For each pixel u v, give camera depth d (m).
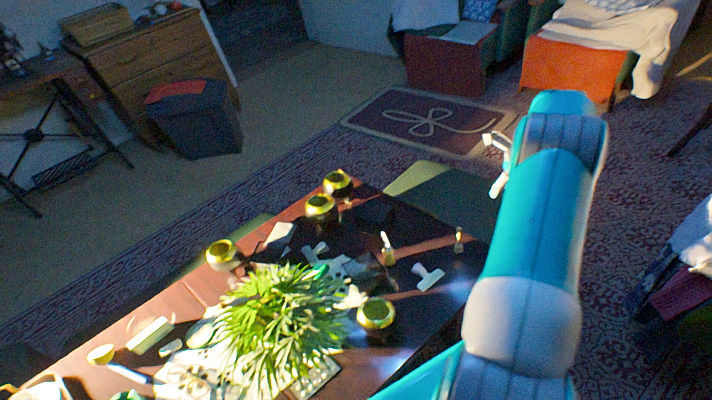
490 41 2.328
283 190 2.225
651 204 1.754
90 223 2.301
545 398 0.330
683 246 1.023
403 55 2.786
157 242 2.088
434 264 1.040
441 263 1.039
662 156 1.948
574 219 0.391
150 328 0.988
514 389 0.339
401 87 2.817
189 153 2.529
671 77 2.394
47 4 2.270
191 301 1.081
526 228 0.392
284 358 0.814
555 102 0.482
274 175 2.334
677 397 1.224
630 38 1.969
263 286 0.866
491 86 2.642
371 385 0.847
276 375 0.810
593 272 1.567
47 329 1.798
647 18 1.894
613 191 1.841
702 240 0.902
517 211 0.408
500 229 0.417
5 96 1.981
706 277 0.950
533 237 0.385
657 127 2.101
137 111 2.447
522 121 0.449
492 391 0.341
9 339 1.792
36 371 1.241
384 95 2.769
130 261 2.021
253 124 2.796
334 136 2.521
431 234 1.113
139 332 1.037
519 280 0.369
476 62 2.365
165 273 1.924
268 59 3.544
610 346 1.361
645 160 1.947
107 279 1.958
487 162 2.119
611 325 1.410
